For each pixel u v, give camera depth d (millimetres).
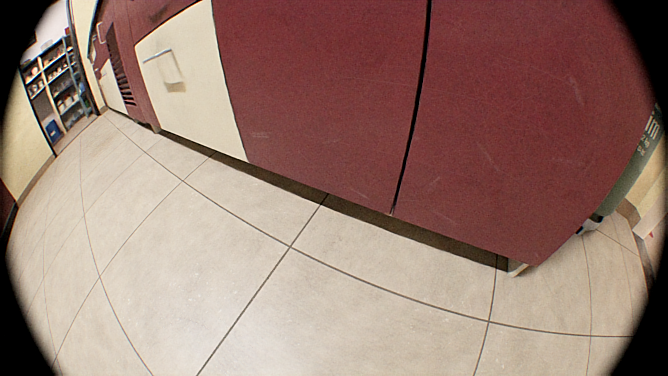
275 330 283
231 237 407
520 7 82
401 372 227
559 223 175
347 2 159
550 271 290
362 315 302
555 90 108
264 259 375
